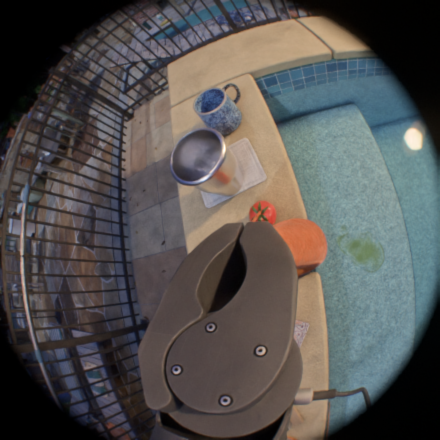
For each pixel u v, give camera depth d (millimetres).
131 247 1879
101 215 2165
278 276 94
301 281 415
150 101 2108
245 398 55
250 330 77
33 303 3305
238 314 84
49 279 2779
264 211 424
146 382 66
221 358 70
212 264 117
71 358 950
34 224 3387
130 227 1916
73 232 2445
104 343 1958
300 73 556
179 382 64
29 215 3838
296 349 75
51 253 2790
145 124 2060
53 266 2711
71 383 1795
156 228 1773
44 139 2139
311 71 540
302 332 392
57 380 2753
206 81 601
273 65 513
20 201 914
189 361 71
